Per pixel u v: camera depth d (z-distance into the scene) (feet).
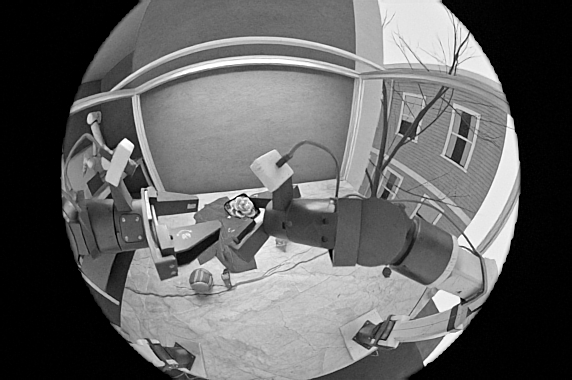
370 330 0.562
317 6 1.255
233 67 1.779
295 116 2.552
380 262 0.252
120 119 2.947
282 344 0.665
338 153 3.251
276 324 0.872
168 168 2.340
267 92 2.186
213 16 1.021
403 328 0.313
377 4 1.017
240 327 0.786
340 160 3.378
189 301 0.878
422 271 0.190
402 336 0.249
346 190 2.986
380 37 1.714
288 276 1.394
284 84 2.171
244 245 0.452
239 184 3.041
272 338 0.722
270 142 2.717
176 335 0.402
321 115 2.653
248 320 0.877
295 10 1.299
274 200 0.497
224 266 1.418
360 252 0.289
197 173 2.624
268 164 0.448
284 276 1.393
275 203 0.504
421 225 0.246
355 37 1.749
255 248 0.493
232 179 2.931
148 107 1.534
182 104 1.826
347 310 0.966
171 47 1.088
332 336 0.717
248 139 2.570
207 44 0.886
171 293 0.862
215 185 2.893
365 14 1.323
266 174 0.428
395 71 1.263
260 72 1.954
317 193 2.876
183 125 2.035
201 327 0.649
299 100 2.396
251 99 2.185
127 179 4.659
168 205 0.461
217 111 2.126
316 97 2.427
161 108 1.683
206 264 1.385
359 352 0.450
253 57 1.548
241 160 2.759
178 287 0.976
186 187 2.706
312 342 0.680
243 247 0.447
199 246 0.405
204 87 1.815
